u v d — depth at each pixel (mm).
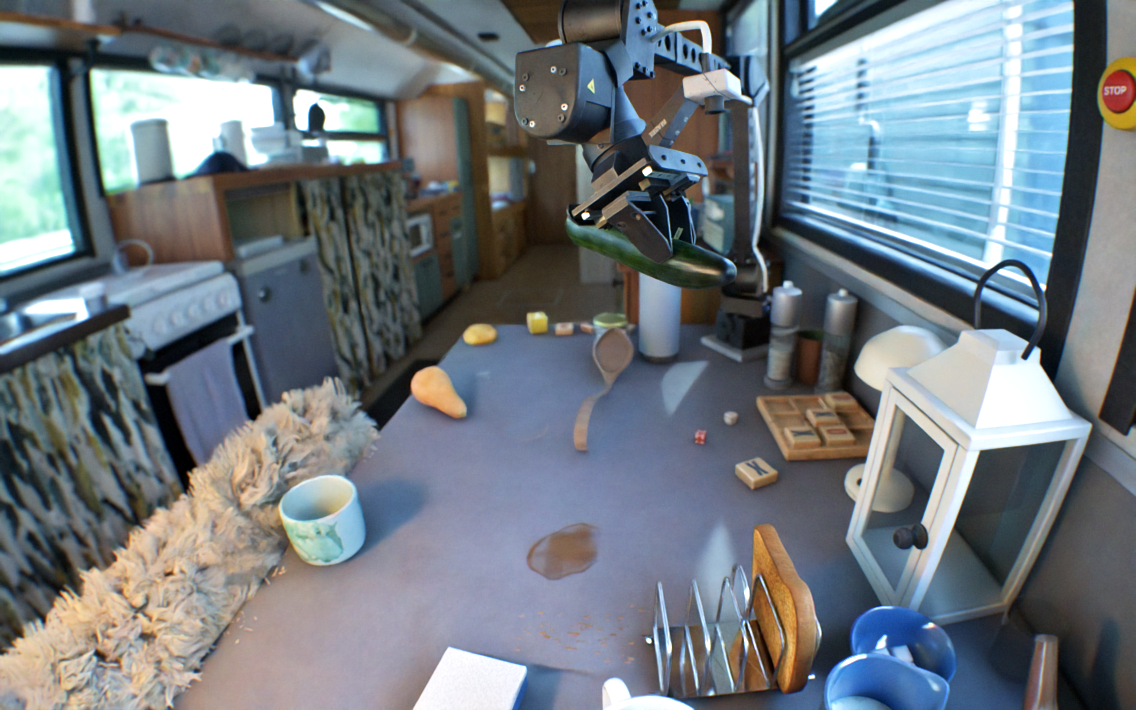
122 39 1402
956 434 325
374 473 648
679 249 395
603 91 367
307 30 2333
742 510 562
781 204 1226
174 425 1264
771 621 354
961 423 327
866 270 766
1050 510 330
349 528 480
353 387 2405
